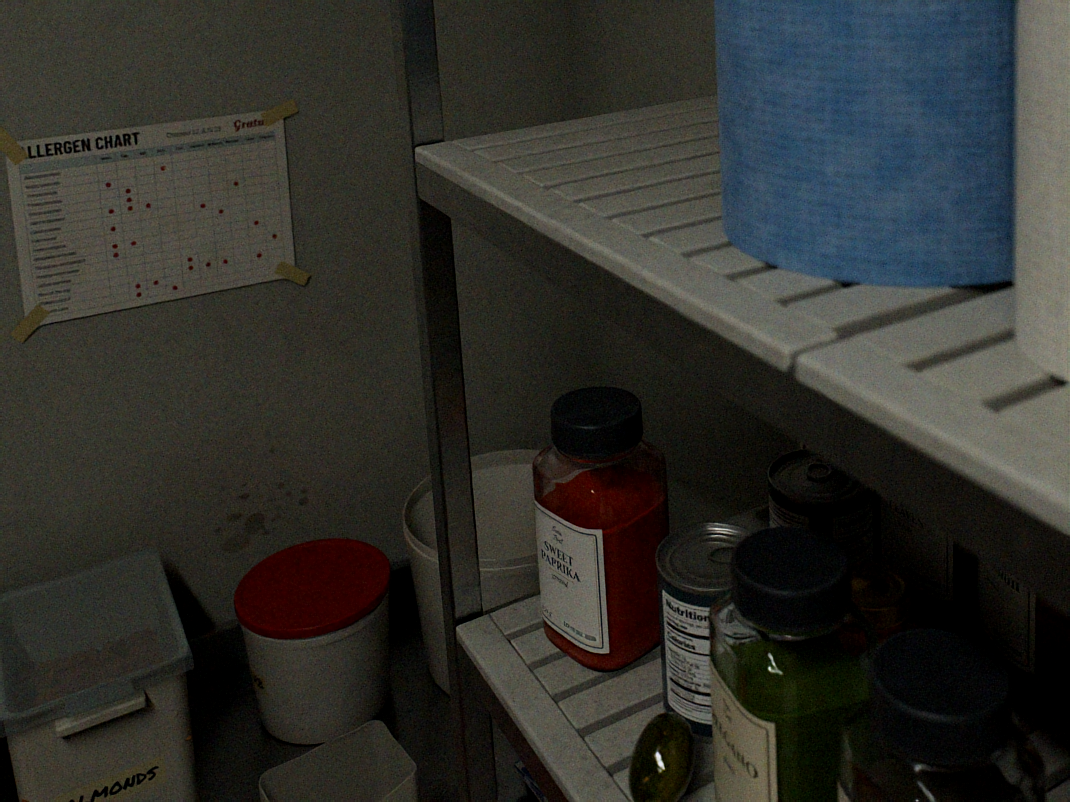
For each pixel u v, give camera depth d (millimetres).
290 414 1477
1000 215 509
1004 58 497
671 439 1501
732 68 560
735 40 553
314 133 1445
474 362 1595
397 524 1570
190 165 1375
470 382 1596
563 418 819
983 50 494
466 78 1535
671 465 1510
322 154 1454
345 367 1505
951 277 511
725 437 1385
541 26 1579
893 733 538
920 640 576
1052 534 353
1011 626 782
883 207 512
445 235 844
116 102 1329
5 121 1276
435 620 1381
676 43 1362
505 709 810
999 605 793
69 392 1345
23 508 1337
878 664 561
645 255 574
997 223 509
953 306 493
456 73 1527
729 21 557
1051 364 426
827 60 512
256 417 1456
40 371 1327
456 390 865
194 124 1371
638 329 566
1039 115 418
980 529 379
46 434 1338
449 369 859
